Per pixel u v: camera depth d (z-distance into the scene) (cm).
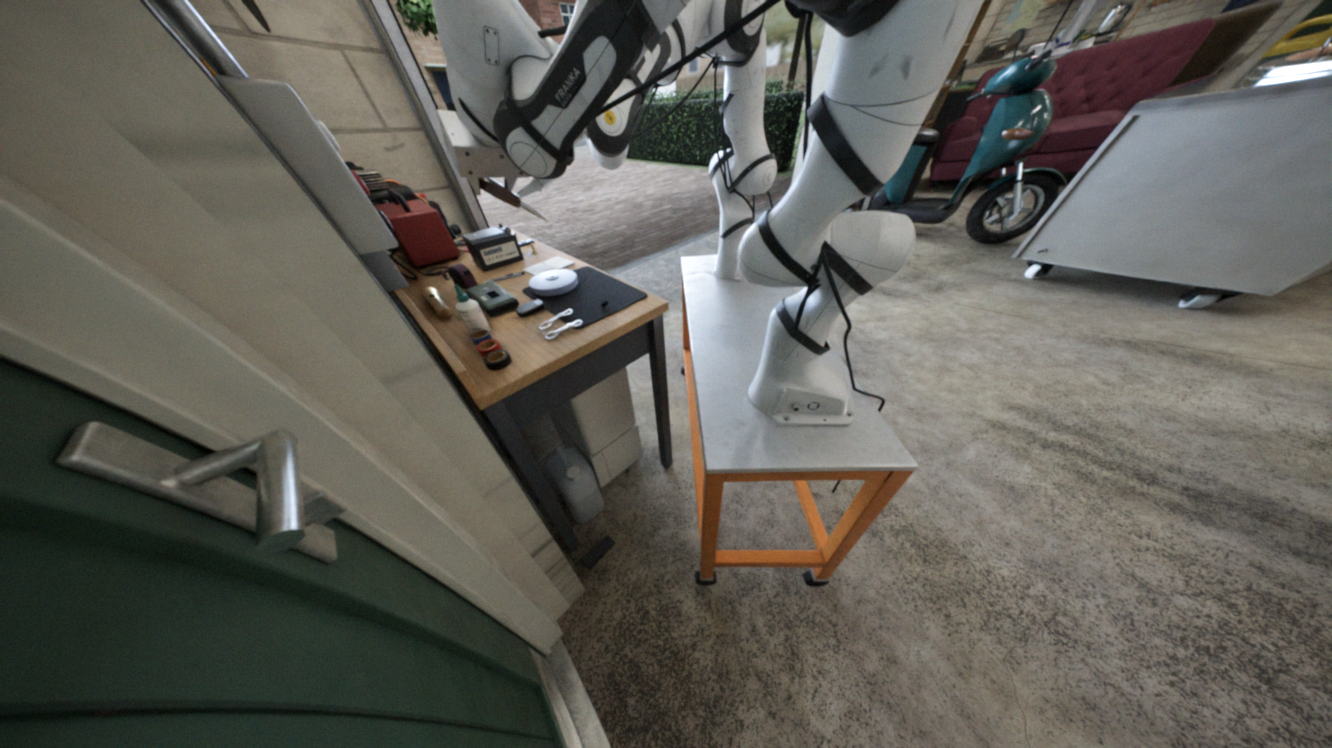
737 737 85.0
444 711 42.1
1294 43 331.8
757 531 119.5
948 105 511.8
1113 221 204.2
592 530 123.6
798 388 65.0
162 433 29.6
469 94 49.6
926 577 107.5
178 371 29.3
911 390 167.7
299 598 32.2
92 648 20.8
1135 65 361.9
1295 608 105.4
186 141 27.9
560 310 89.3
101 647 21.0
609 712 89.2
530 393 76.0
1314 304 197.4
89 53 25.4
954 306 222.5
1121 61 363.3
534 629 87.9
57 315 25.7
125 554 24.1
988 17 550.3
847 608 102.0
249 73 132.7
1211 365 170.2
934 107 507.7
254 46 131.6
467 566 60.5
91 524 23.0
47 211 25.6
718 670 93.3
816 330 57.2
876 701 88.7
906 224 47.6
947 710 87.9
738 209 110.2
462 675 50.3
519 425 78.1
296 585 31.7
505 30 43.8
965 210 354.6
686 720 87.3
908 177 294.2
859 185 40.3
